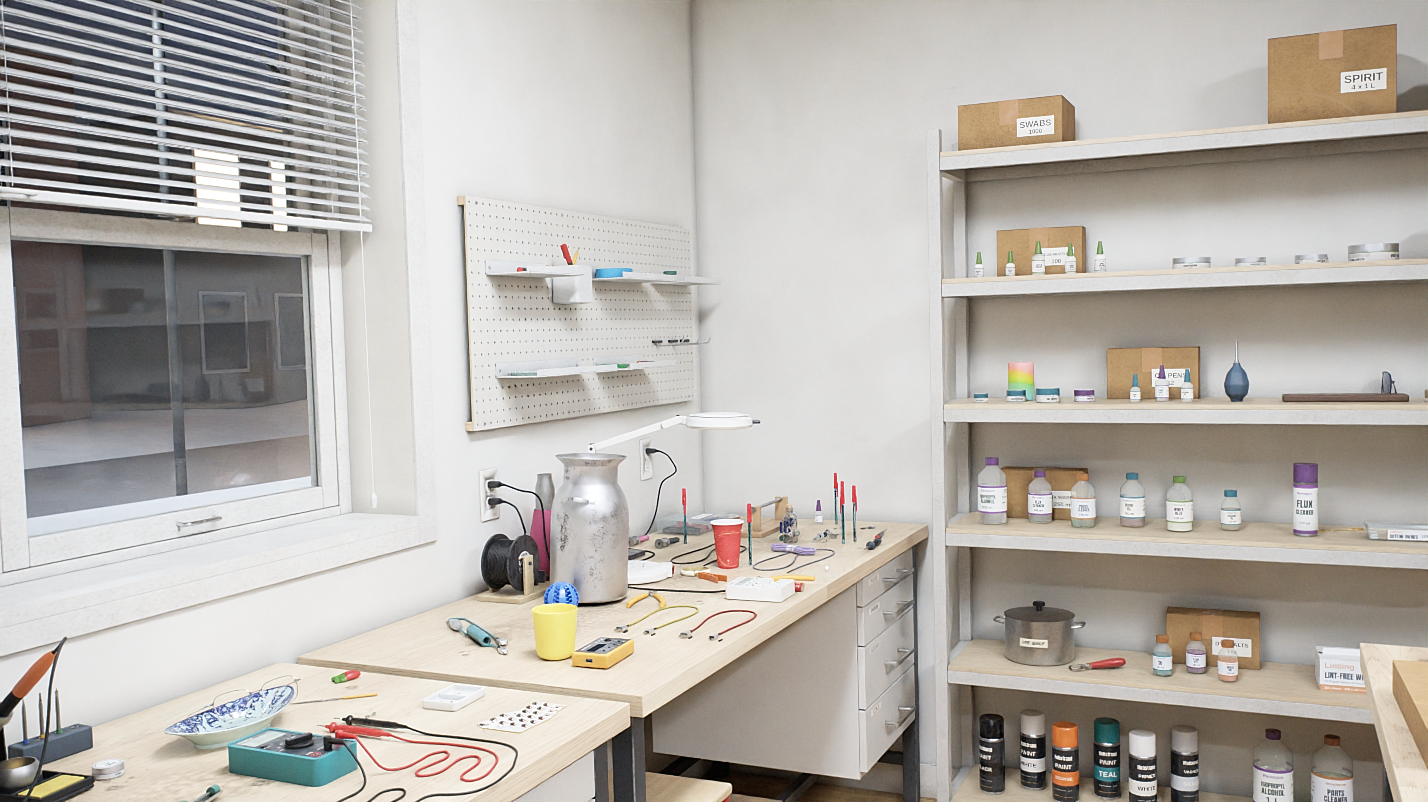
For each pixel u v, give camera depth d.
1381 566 2.742
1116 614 3.296
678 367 3.571
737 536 2.893
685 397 3.614
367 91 2.496
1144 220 3.203
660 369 3.466
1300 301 3.062
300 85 2.497
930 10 3.402
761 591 2.536
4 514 1.876
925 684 3.531
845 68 3.514
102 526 2.034
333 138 2.530
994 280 3.063
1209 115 3.122
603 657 2.050
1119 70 3.205
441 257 2.591
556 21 3.007
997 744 3.225
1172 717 3.252
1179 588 3.224
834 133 3.540
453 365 2.629
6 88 1.780
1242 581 3.159
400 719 1.813
